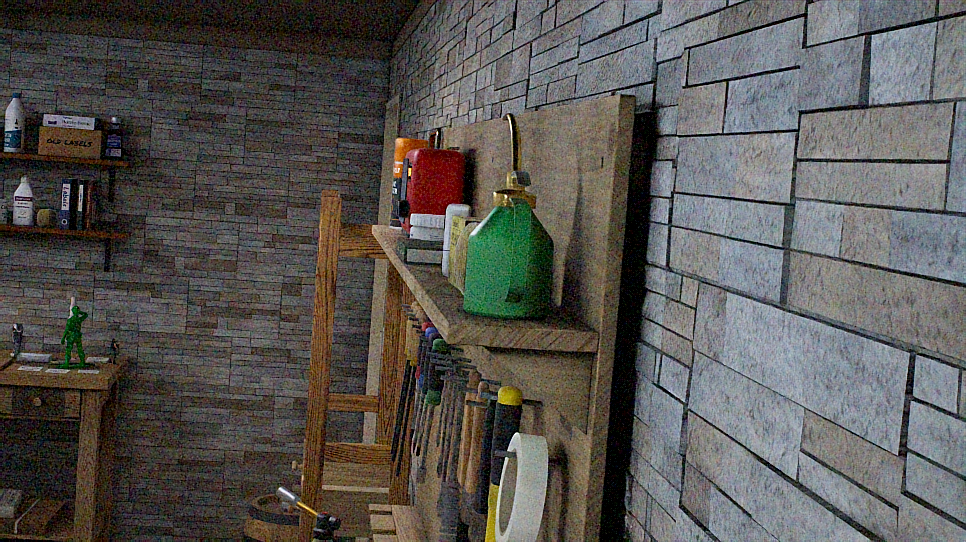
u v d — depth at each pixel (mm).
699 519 1051
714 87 1078
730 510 974
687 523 1072
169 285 6384
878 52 767
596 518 1264
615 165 1242
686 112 1156
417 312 2754
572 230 1418
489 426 1640
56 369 5863
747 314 960
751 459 940
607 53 1503
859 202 783
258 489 6498
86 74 6278
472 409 1844
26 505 6137
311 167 6413
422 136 4091
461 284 1484
